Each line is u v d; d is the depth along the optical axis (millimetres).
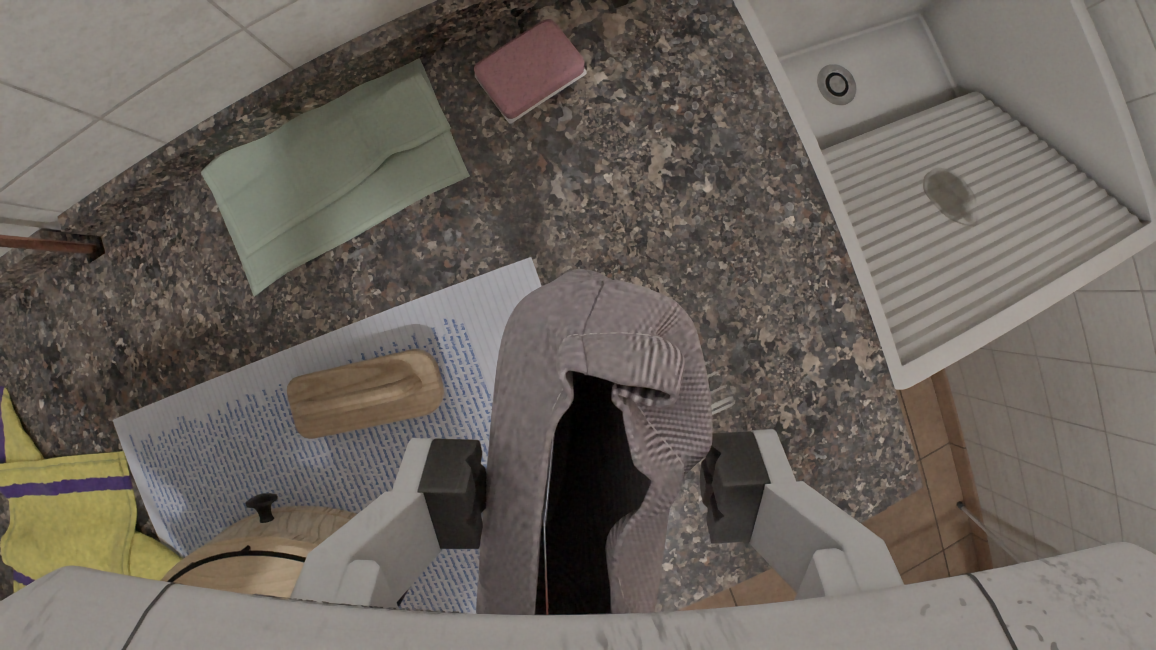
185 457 531
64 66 297
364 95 515
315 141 519
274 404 531
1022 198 695
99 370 526
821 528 89
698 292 534
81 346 524
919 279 670
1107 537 912
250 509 534
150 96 383
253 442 532
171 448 530
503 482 116
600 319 111
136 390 528
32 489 523
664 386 102
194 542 534
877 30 884
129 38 311
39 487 522
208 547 445
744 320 536
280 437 532
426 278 529
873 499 545
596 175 529
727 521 106
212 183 510
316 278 527
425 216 527
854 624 65
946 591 68
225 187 516
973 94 834
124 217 512
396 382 462
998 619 62
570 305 115
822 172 592
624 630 68
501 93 494
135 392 528
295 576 447
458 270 530
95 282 522
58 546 508
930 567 1480
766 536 104
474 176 527
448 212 527
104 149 411
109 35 297
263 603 70
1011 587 66
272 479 533
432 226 528
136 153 446
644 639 67
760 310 536
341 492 535
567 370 102
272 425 531
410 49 494
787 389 539
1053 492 1061
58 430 527
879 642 62
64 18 262
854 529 88
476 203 528
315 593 80
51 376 525
